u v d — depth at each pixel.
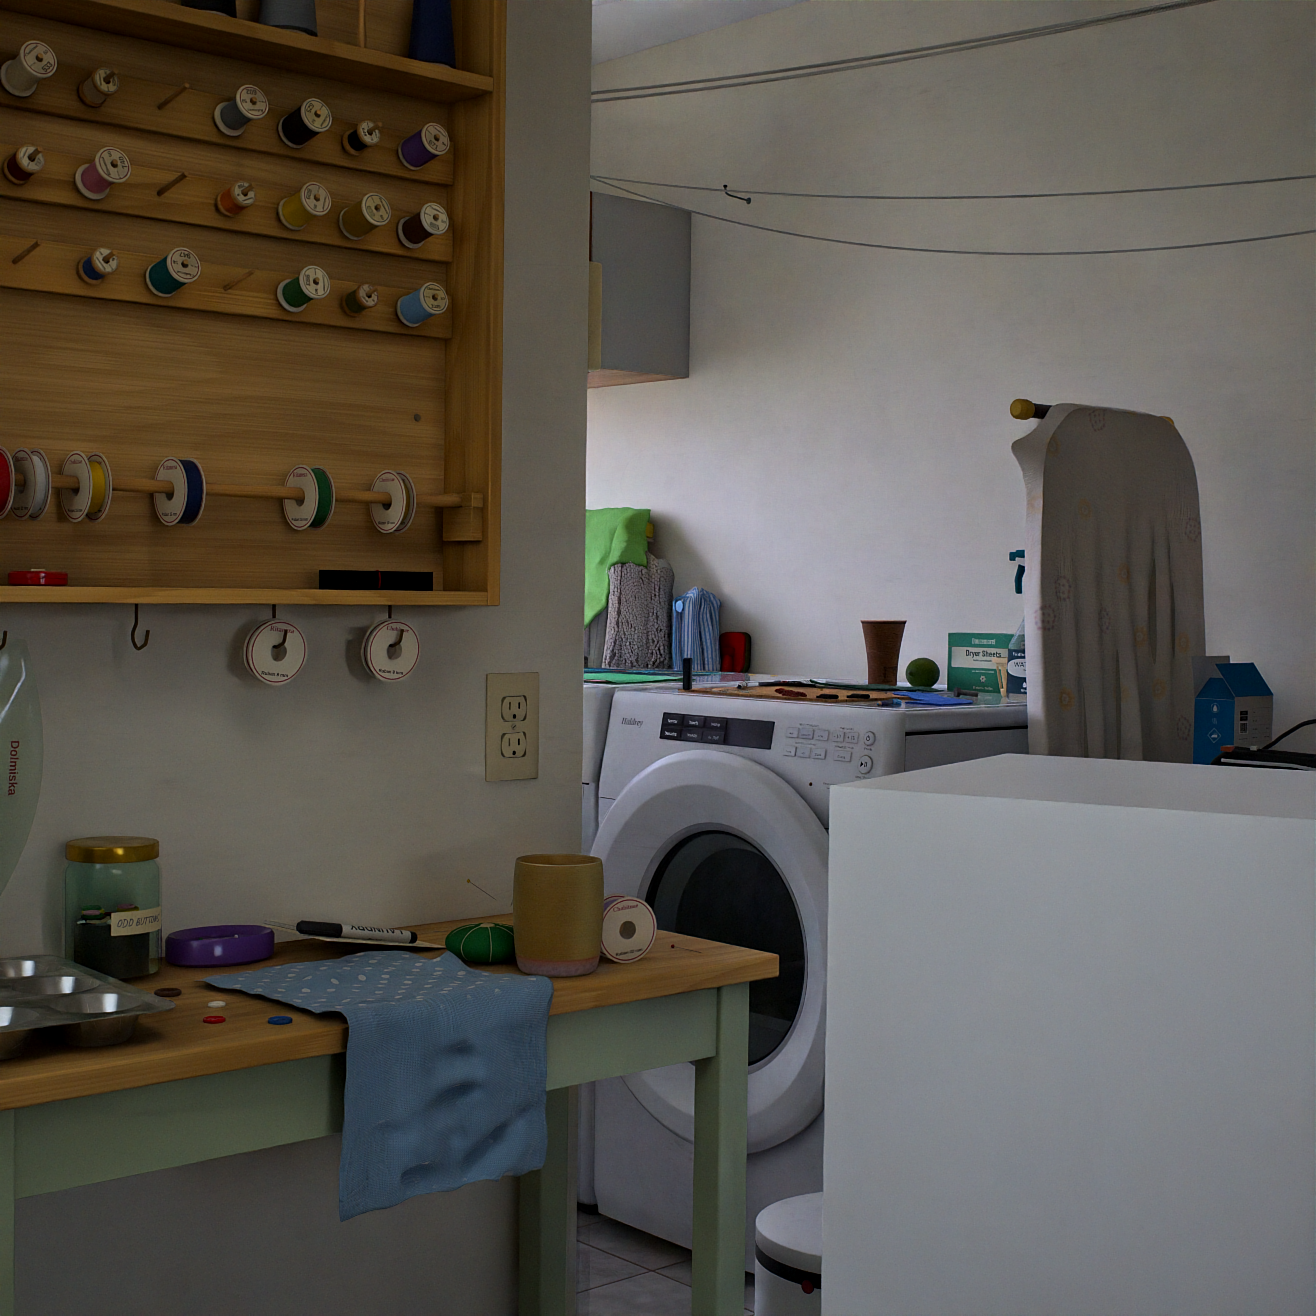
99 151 1.686
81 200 1.724
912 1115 1.451
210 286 1.811
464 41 1.974
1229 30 3.491
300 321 1.879
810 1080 3.037
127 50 1.761
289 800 1.908
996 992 1.415
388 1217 2.003
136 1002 1.505
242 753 1.871
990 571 3.907
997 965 1.415
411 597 1.893
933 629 4.019
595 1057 1.755
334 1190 1.958
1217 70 3.510
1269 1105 1.318
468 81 1.917
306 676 1.916
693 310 4.549
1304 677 3.396
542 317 2.096
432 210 1.917
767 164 4.362
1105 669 3.264
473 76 1.921
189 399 1.814
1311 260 3.377
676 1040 1.821
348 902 1.957
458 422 1.989
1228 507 3.504
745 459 4.426
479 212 1.958
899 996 1.455
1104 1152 1.377
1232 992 1.329
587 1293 3.178
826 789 3.080
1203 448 3.541
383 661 1.906
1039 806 1.396
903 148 4.065
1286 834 1.308
